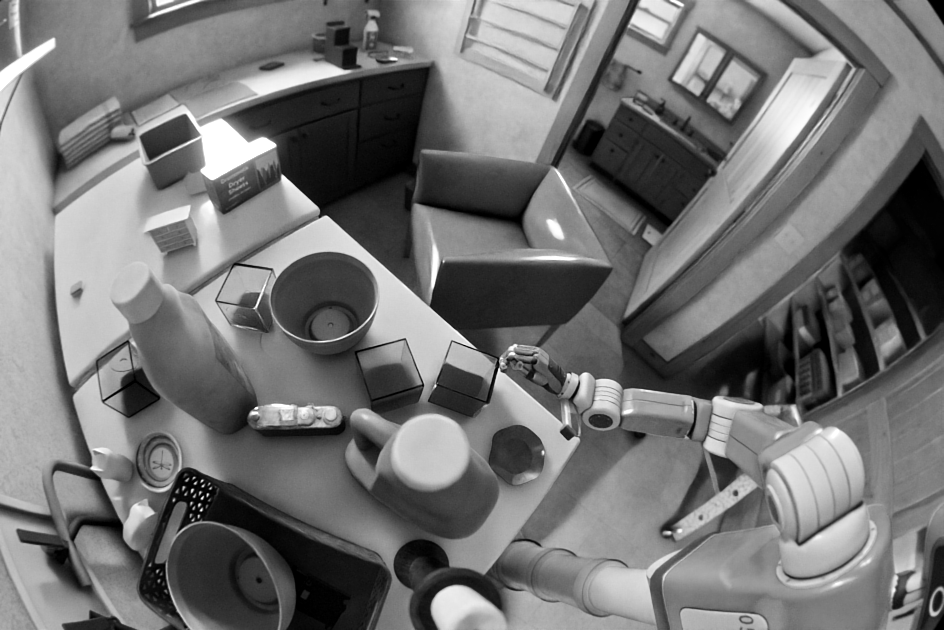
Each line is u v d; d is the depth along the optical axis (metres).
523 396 0.553
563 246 1.326
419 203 1.569
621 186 3.141
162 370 0.247
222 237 0.573
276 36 1.268
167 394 0.253
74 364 0.341
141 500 0.297
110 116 0.671
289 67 1.265
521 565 0.667
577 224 1.324
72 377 0.329
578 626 1.053
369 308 0.519
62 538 0.141
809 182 0.810
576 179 2.981
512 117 1.611
